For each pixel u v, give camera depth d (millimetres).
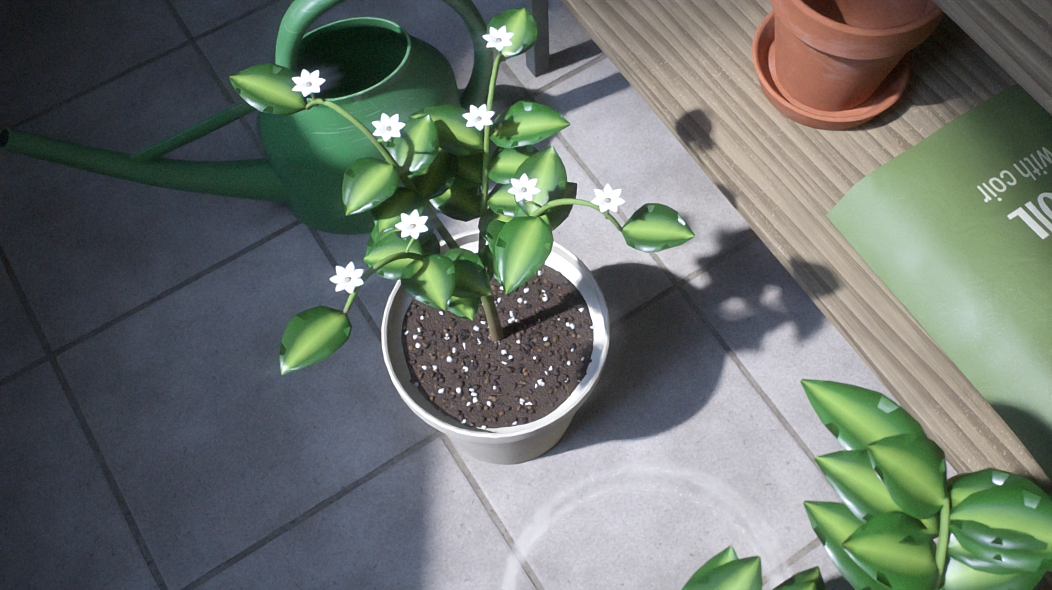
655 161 1175
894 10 929
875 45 830
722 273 1115
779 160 944
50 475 1019
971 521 437
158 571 981
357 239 1132
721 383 1061
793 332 1086
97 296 1101
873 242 830
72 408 1050
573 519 1001
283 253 1124
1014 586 435
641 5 1020
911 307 817
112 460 1025
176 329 1086
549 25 1258
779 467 1023
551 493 1012
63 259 1120
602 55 1242
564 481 1017
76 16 1263
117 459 1026
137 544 991
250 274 1113
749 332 1085
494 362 898
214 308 1096
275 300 1100
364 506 1006
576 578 977
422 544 991
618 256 1123
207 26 1256
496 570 980
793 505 1007
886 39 824
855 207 836
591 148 1183
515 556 987
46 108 1206
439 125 717
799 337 1083
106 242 1129
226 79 1223
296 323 636
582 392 864
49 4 1271
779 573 981
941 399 846
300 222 1143
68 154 916
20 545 990
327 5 899
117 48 1242
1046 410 756
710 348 1077
